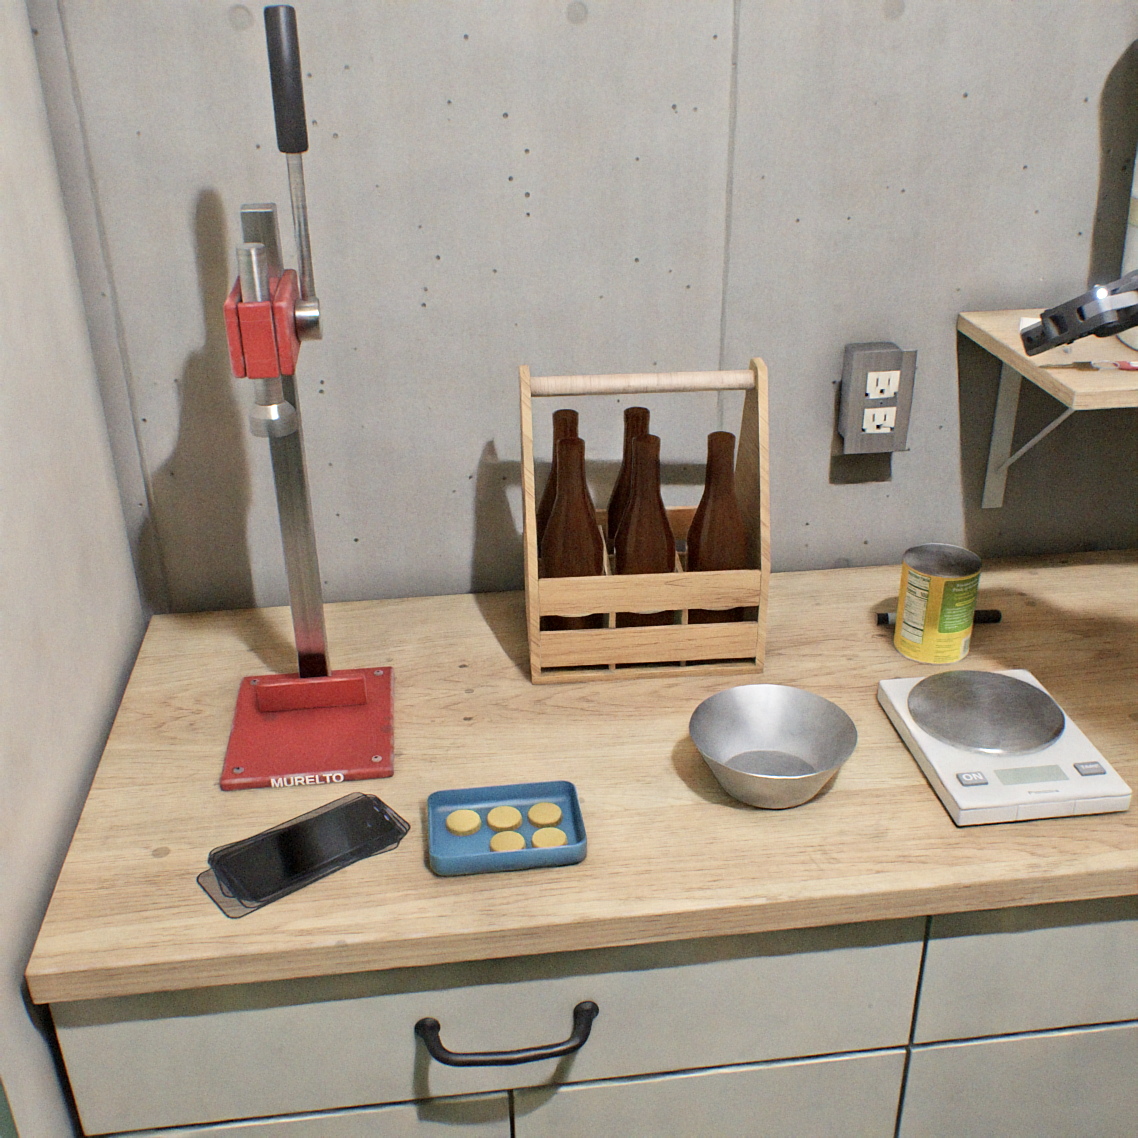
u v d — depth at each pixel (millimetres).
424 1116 1066
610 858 1025
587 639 1244
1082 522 1506
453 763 1145
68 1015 967
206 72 1165
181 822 1072
